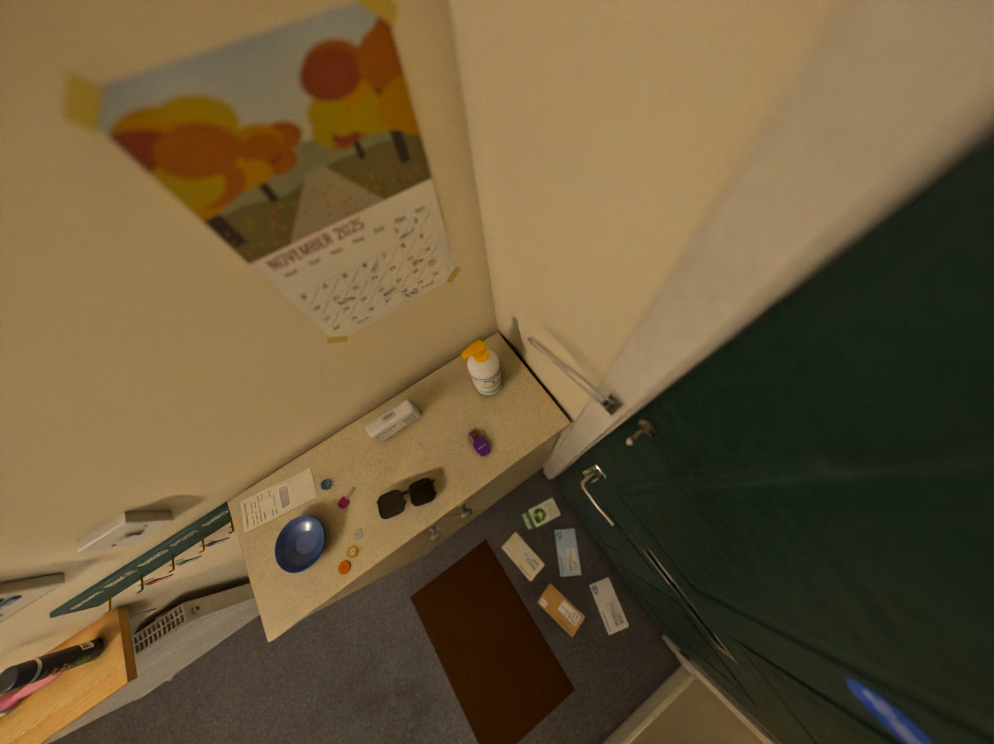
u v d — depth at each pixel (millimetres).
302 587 641
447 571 1623
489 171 421
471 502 902
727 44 154
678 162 206
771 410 255
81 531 549
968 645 222
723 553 466
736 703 971
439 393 789
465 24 302
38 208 254
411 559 1271
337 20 270
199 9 228
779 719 701
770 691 646
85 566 627
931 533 200
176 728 1446
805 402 226
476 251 587
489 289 705
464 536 1686
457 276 610
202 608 1027
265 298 421
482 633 1514
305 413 661
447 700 1430
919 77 107
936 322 148
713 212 190
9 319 294
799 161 145
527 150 329
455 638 1512
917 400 171
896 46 108
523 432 738
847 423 209
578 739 1355
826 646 376
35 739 728
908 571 229
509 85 298
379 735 1397
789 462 268
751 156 159
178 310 371
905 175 131
